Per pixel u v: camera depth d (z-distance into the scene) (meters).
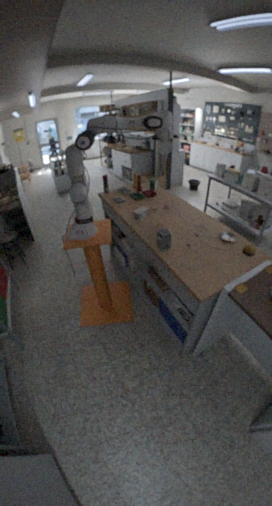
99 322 1.773
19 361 1.422
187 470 0.817
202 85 4.228
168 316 1.574
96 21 0.857
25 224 3.154
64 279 2.213
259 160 4.255
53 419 1.084
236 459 0.827
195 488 0.695
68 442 0.961
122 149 4.271
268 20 0.469
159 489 0.711
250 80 2.696
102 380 1.369
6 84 1.040
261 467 0.724
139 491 0.700
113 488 0.711
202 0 0.479
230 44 1.264
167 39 1.398
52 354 1.513
